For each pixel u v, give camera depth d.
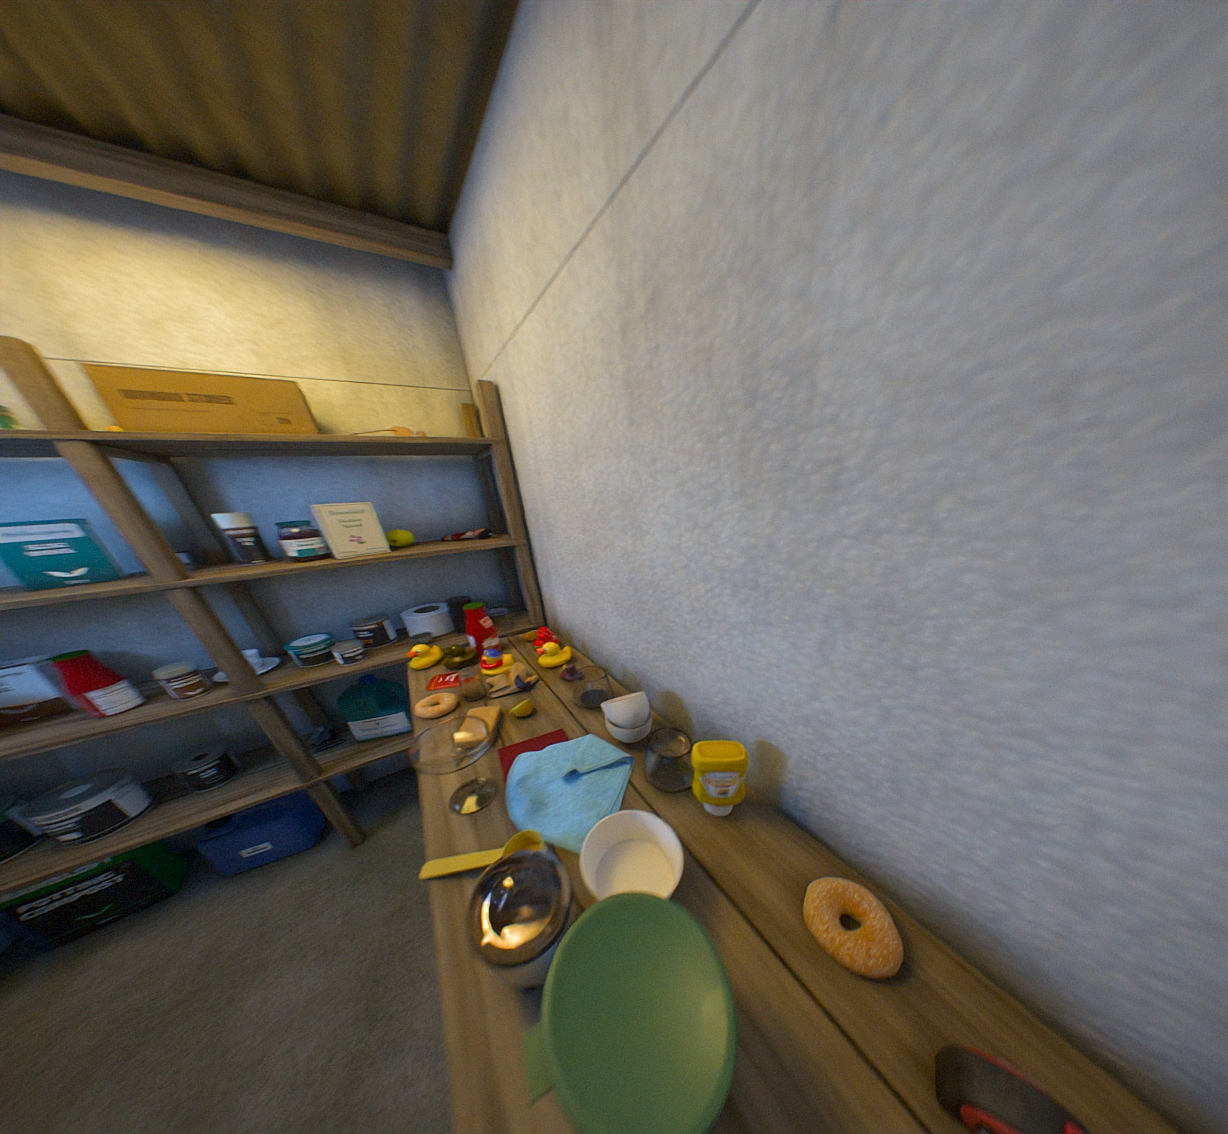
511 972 0.291
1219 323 0.157
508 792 0.549
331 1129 0.634
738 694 0.508
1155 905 0.228
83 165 0.628
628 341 0.473
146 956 0.899
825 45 0.232
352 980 0.830
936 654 0.287
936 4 0.192
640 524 0.582
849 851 0.427
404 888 1.021
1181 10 0.144
